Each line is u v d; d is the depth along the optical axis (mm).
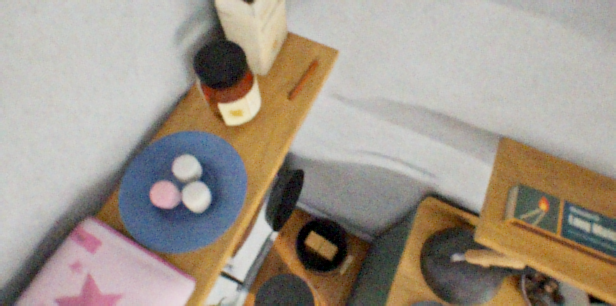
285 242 1746
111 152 370
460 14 434
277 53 477
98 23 290
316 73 474
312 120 883
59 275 310
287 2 557
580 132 510
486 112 564
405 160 838
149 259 327
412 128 705
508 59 458
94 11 282
